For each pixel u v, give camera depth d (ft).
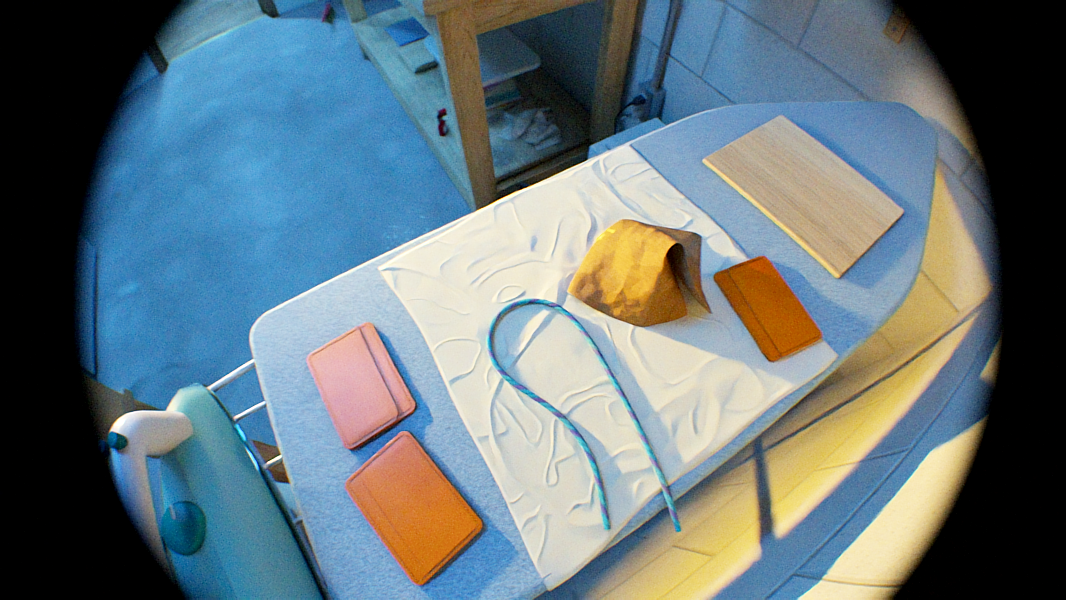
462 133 3.617
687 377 1.203
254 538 0.895
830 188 1.545
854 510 1.205
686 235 1.441
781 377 1.197
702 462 1.089
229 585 0.779
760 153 1.635
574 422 1.145
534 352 1.245
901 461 1.253
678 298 1.262
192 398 1.103
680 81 3.556
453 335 1.275
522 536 1.007
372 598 0.934
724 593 1.302
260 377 1.220
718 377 1.202
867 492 1.250
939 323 2.418
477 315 1.308
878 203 1.512
